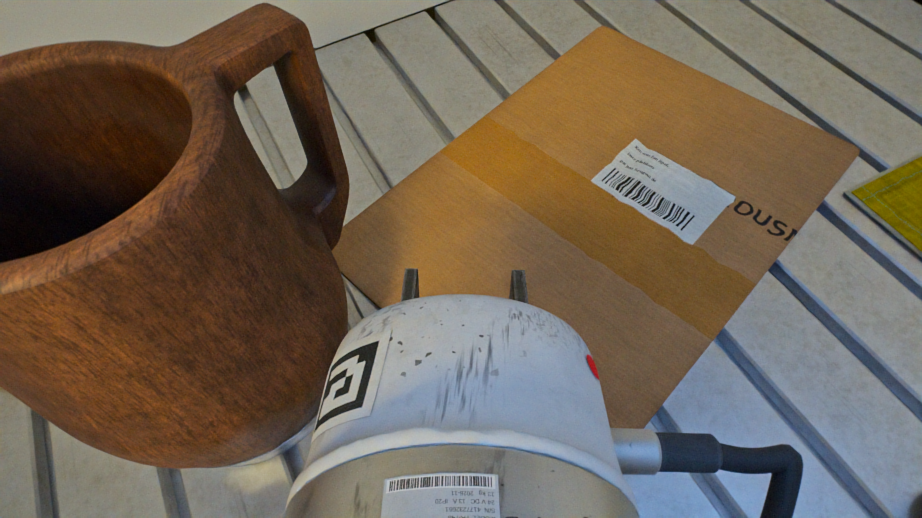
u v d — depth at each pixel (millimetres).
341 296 250
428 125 401
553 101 402
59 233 227
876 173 357
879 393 281
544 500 91
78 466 282
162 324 162
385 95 421
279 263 200
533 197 355
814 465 264
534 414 118
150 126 214
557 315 309
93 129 210
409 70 435
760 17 449
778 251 324
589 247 332
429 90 421
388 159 385
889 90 397
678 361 291
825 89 401
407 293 167
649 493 261
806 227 337
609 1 471
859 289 313
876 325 301
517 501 89
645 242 332
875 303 308
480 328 135
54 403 177
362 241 343
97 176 227
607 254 329
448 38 454
